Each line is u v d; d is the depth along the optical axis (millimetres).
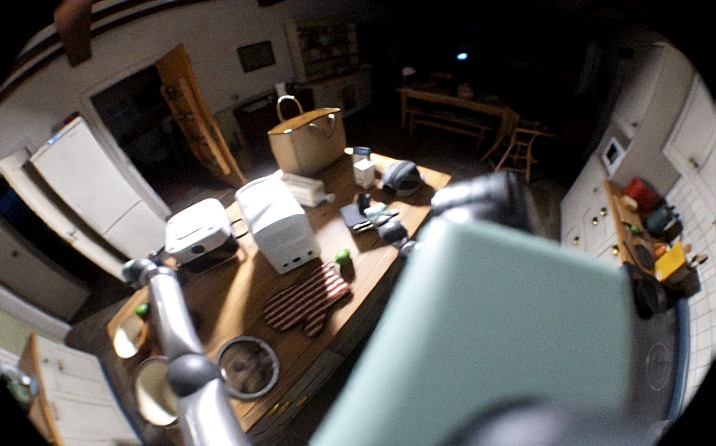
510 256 118
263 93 2893
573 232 1472
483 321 96
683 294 371
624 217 813
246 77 2540
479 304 102
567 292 96
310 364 623
